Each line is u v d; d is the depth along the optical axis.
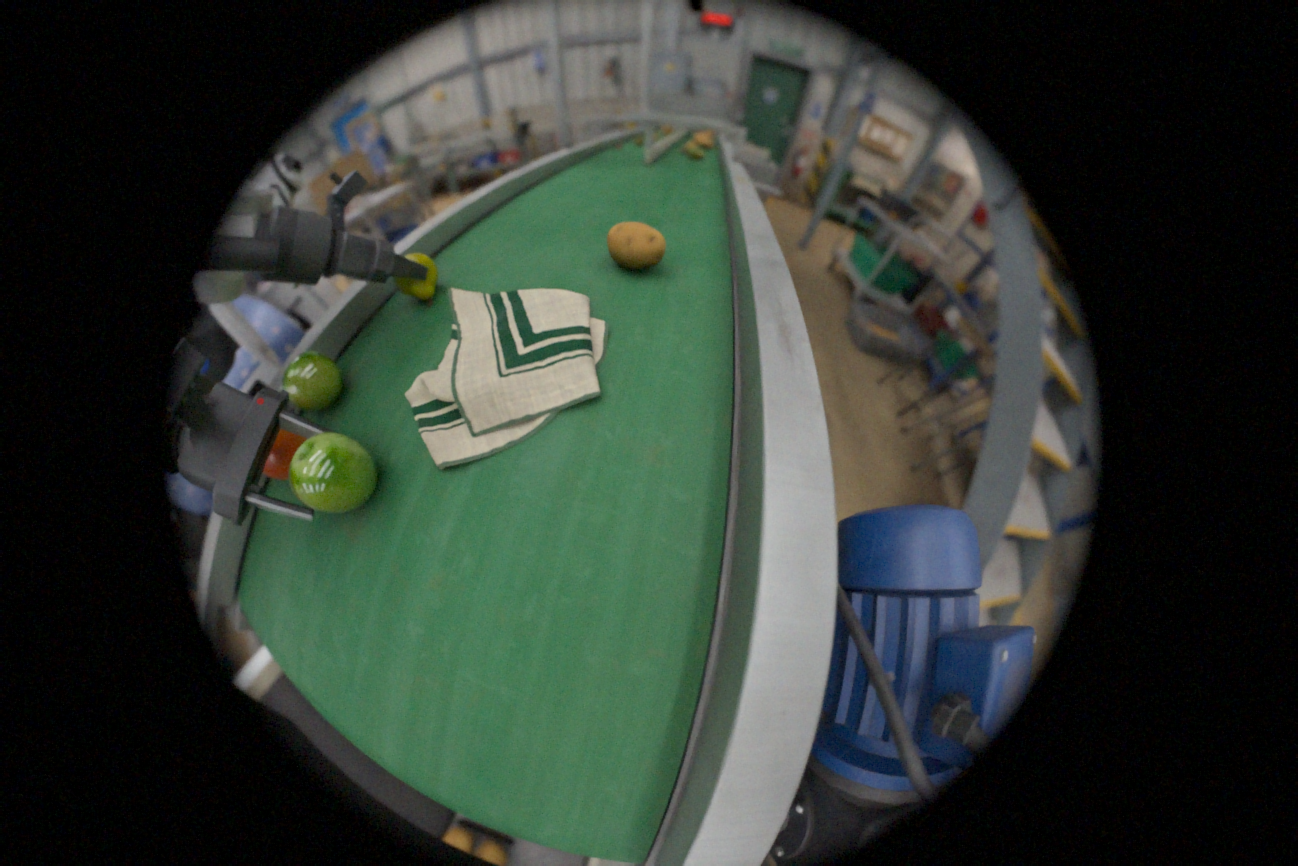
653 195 0.504
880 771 0.060
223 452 0.071
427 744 0.103
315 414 0.226
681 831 0.071
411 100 1.736
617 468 0.206
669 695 0.136
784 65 1.303
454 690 0.128
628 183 0.556
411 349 0.267
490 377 0.208
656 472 0.205
